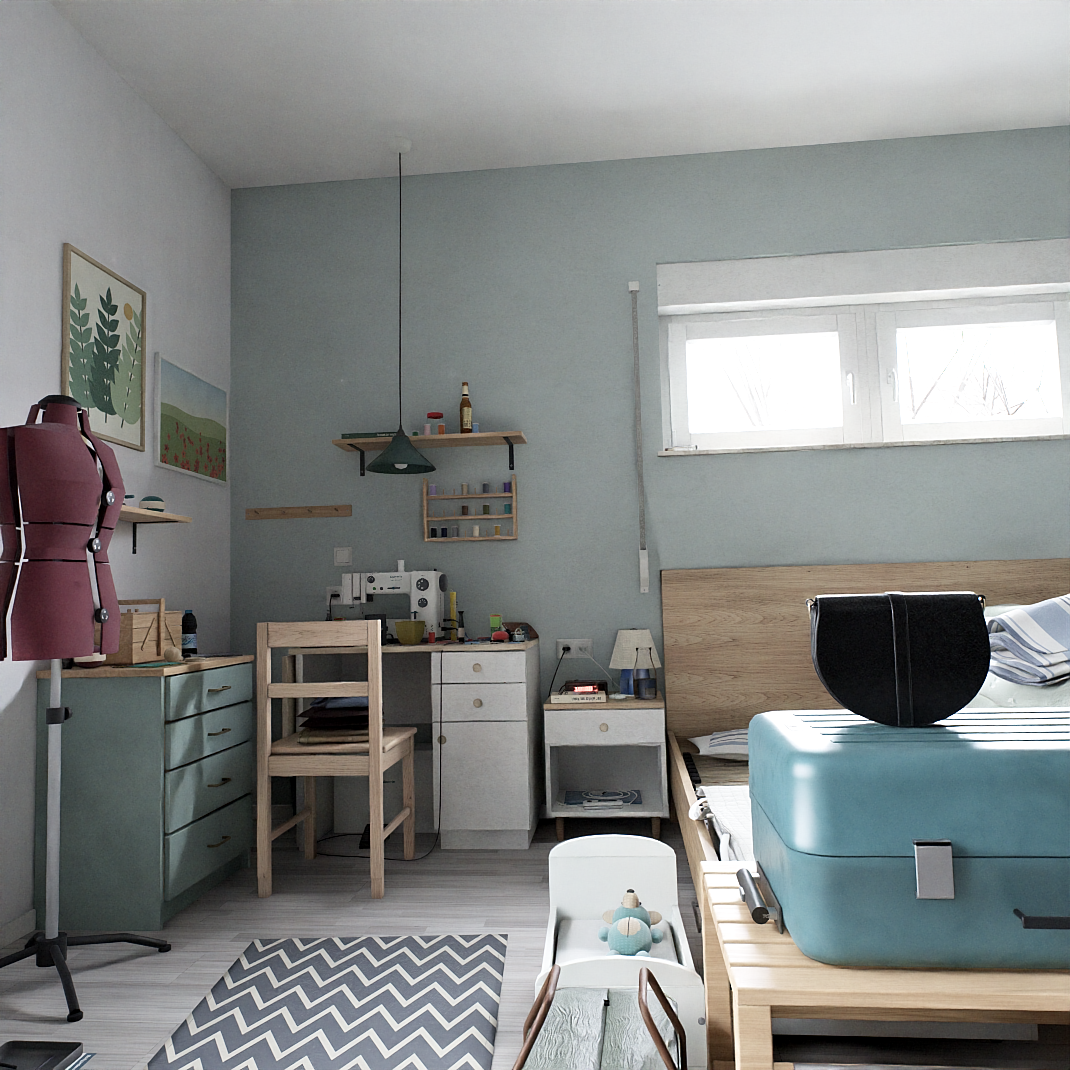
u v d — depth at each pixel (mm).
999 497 3532
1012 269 3616
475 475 3760
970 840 1042
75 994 1983
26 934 2466
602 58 3082
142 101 3247
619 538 3677
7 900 2411
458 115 3420
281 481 3847
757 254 3704
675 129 3564
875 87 3304
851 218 3675
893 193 3664
